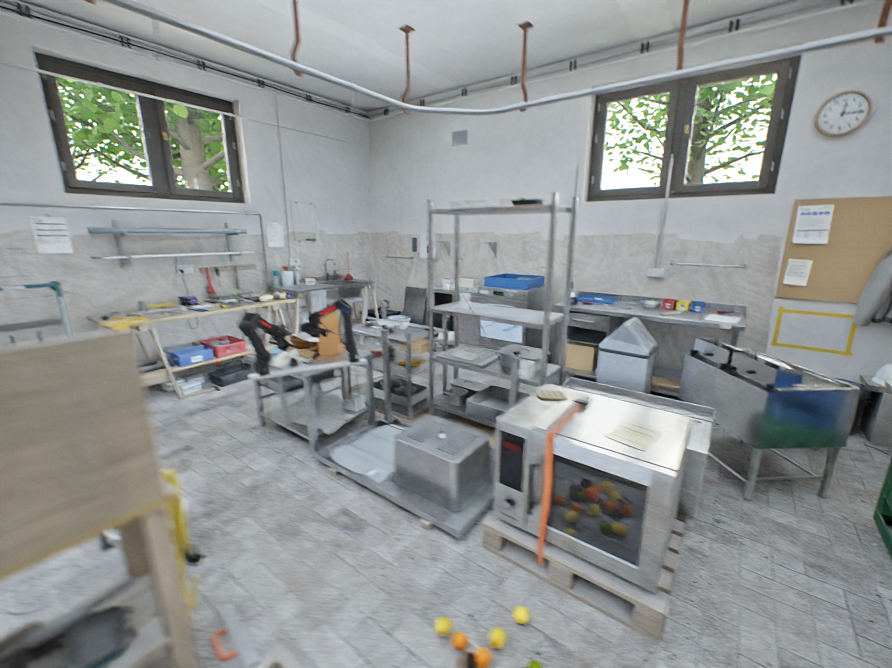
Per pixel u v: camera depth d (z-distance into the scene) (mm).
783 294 3320
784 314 3355
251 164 4512
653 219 3804
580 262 4300
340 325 5758
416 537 2027
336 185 5467
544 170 4345
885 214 2890
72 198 3367
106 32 3384
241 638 1504
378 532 2060
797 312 3301
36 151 3161
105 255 3595
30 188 3164
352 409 3116
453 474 2109
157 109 3851
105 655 1174
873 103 2834
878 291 2848
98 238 3539
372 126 5719
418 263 5691
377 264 6202
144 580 1485
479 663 1407
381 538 2020
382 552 1931
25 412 914
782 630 1557
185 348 3880
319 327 2944
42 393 932
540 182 4397
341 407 3184
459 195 5061
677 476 1521
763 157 3343
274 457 2743
